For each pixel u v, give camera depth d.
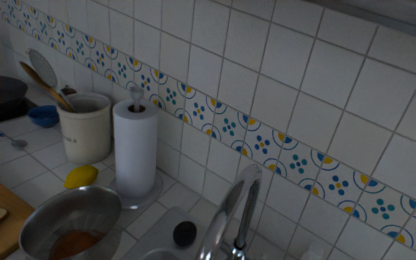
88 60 0.693
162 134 0.651
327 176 0.475
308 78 0.433
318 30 0.404
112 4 0.586
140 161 0.538
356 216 0.474
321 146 0.462
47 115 0.738
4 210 0.452
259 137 0.517
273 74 0.459
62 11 0.677
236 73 0.494
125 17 0.580
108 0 0.589
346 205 0.477
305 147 0.477
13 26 0.814
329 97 0.427
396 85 0.376
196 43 0.514
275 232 0.581
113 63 0.650
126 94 0.665
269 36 0.440
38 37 0.767
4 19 0.825
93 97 0.666
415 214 0.424
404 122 0.387
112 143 0.738
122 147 0.510
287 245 0.577
